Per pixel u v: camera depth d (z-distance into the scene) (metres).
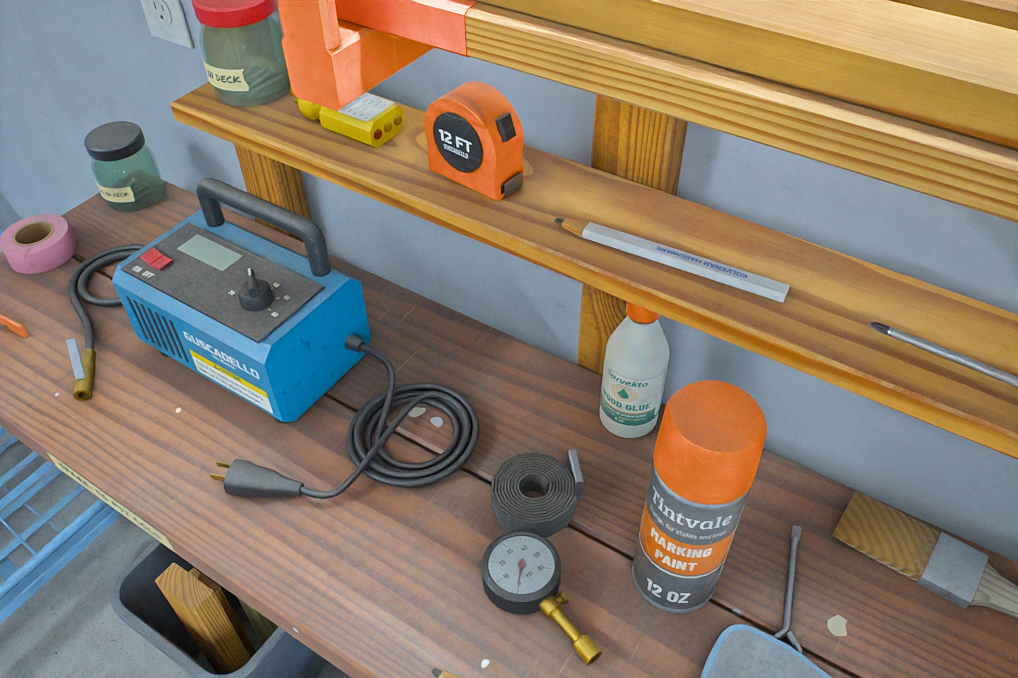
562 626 0.604
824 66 0.227
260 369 0.693
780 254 0.570
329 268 0.745
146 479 0.717
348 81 0.308
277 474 0.696
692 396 0.519
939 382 0.485
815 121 0.232
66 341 0.768
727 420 0.505
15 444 1.874
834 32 0.225
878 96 0.224
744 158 0.615
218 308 0.710
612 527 0.680
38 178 1.379
